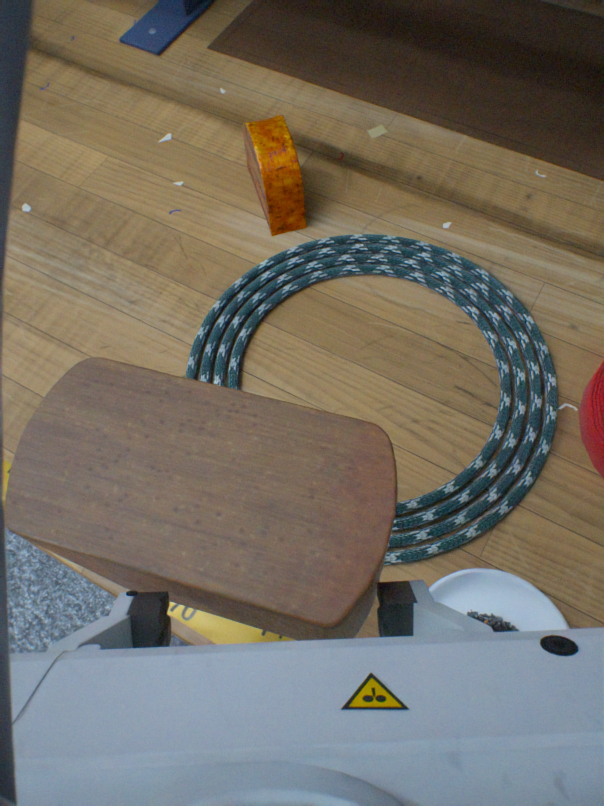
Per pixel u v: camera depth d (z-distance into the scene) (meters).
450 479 0.444
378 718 0.131
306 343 0.500
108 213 0.573
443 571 0.415
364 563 0.175
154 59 0.670
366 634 0.400
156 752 0.124
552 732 0.126
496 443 0.446
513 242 0.536
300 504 0.182
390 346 0.495
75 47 0.686
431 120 0.606
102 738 0.128
